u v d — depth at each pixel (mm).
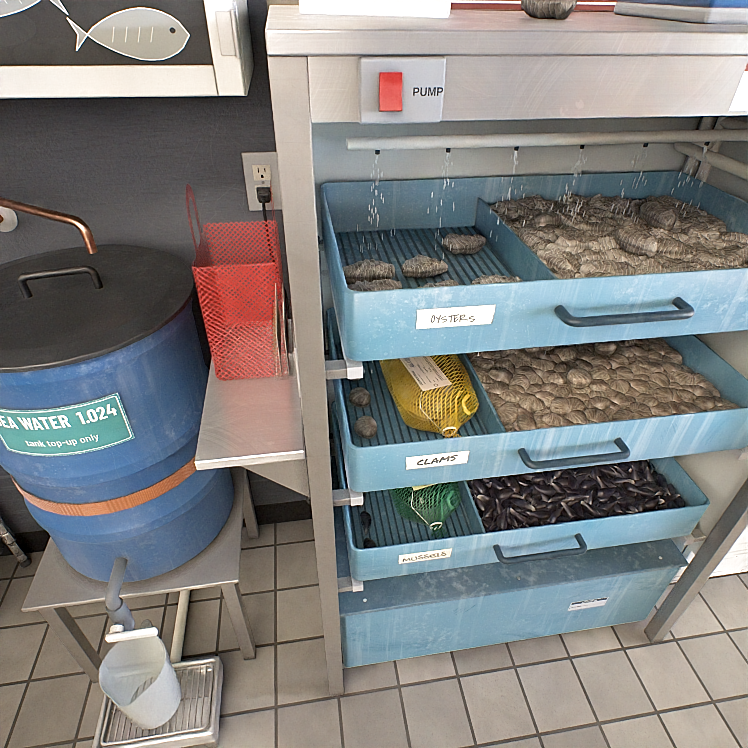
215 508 1136
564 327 734
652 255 821
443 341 716
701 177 1070
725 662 1363
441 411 939
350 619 1141
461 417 1031
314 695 1286
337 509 1335
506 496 1159
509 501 1153
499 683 1314
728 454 1107
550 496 1172
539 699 1286
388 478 873
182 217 1053
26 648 1366
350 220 1056
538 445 883
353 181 1012
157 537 1027
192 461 1006
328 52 450
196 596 1488
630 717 1257
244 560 1582
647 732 1233
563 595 1231
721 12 574
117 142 952
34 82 621
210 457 733
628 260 824
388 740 1212
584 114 522
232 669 1332
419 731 1227
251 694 1286
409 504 1118
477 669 1340
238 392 849
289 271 575
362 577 1047
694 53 499
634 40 483
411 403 1000
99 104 912
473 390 1019
